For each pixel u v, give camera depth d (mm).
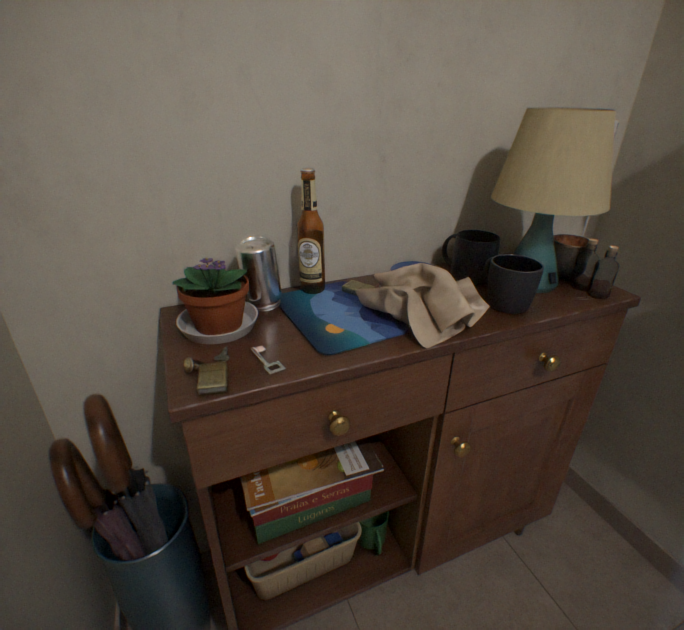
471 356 719
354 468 839
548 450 996
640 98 994
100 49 579
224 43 633
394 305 691
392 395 683
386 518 1050
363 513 859
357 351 644
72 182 634
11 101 567
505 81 848
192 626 902
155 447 902
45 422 769
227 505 870
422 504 901
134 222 692
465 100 832
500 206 987
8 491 586
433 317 698
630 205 1059
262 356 627
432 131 833
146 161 660
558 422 957
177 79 629
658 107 963
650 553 1165
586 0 840
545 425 928
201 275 678
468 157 893
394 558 1023
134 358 795
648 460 1133
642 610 1064
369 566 1005
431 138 839
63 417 791
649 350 1079
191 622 893
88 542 878
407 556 1016
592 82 935
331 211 822
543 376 836
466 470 890
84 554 841
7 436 614
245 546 793
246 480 809
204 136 677
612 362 1180
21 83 563
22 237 639
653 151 989
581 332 820
